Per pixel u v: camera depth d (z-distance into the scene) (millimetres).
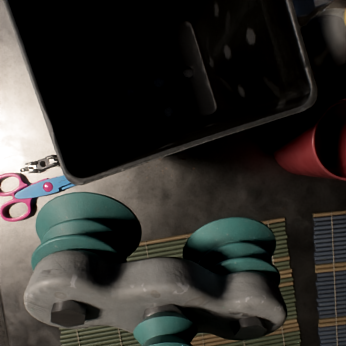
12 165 349
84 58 294
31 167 344
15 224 354
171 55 341
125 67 341
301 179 363
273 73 227
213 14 288
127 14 301
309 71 187
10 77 341
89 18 291
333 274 371
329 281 373
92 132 258
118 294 64
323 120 347
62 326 70
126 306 66
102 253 70
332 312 375
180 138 256
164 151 188
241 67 270
